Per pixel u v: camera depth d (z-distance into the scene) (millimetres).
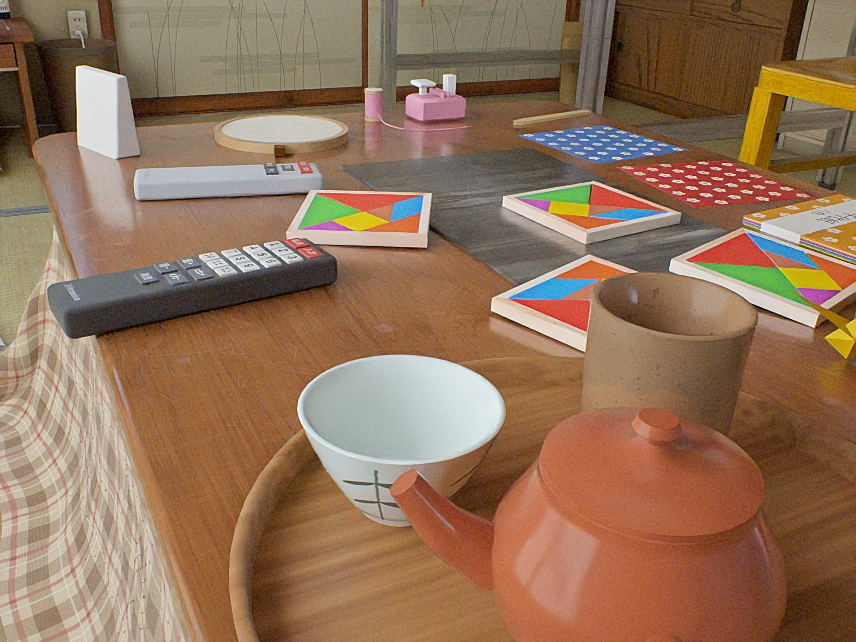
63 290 534
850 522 372
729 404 362
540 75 3497
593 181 838
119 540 751
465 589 327
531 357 471
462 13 3224
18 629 792
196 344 521
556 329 539
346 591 324
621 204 771
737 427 440
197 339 527
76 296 526
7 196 2015
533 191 799
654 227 741
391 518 349
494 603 321
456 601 321
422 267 649
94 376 816
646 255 682
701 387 348
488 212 769
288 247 617
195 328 541
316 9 2998
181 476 399
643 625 247
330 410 375
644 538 247
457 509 289
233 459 413
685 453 274
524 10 3341
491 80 3400
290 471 382
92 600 796
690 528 247
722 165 964
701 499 255
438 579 331
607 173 916
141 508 644
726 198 845
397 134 1047
